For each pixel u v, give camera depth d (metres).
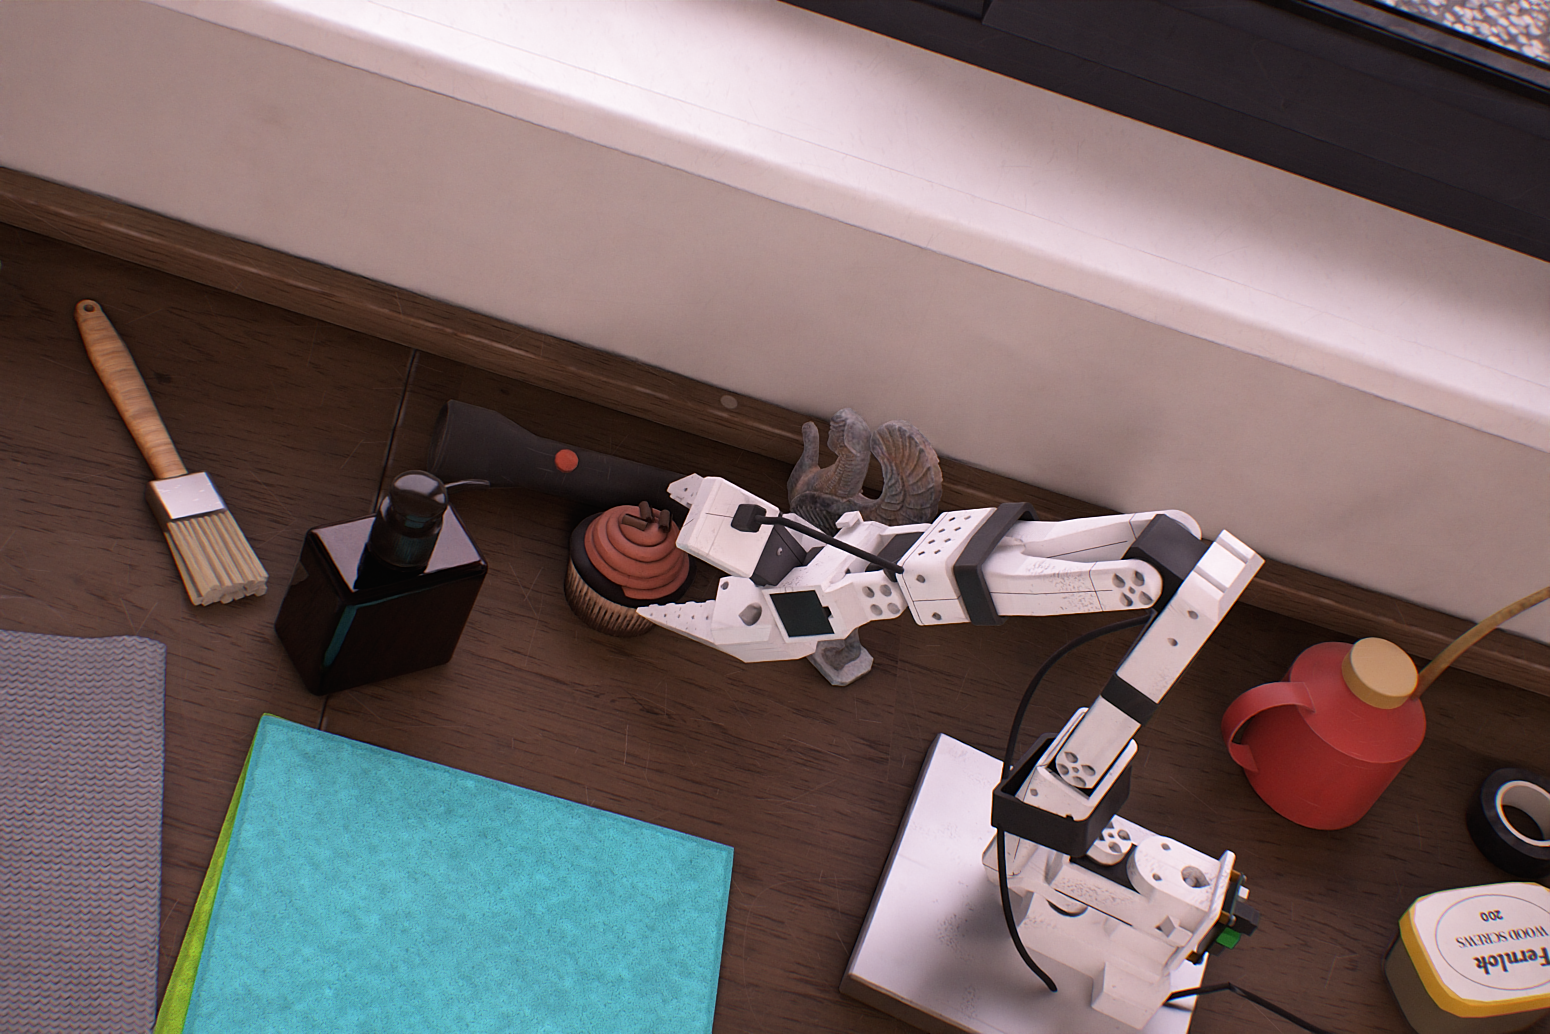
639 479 1.650
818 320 1.696
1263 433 1.726
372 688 1.541
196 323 1.658
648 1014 1.464
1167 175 1.682
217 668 1.517
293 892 1.442
